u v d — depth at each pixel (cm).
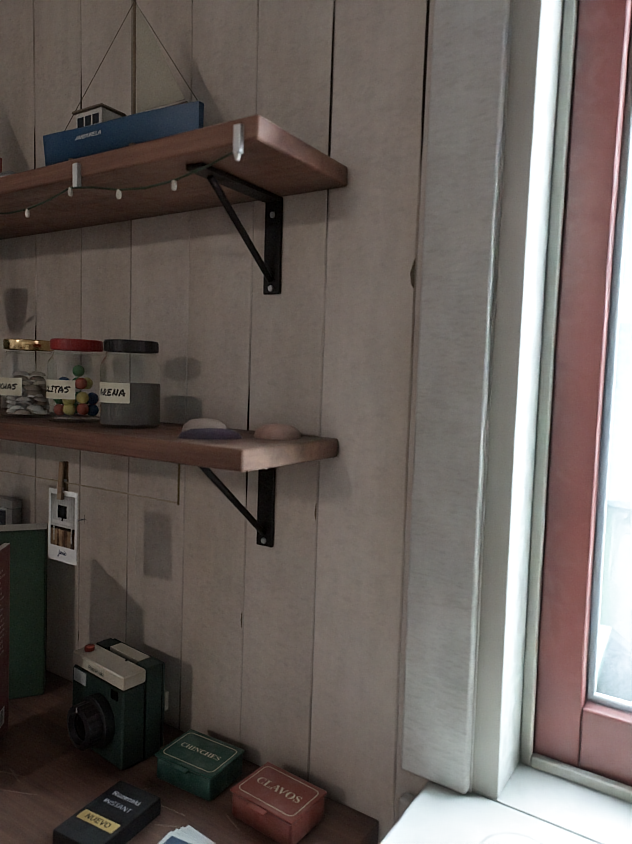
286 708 77.9
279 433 68.3
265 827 68.1
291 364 75.4
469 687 63.5
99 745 78.4
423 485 65.2
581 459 66.5
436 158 63.1
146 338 88.6
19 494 106.7
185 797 73.9
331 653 74.0
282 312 75.8
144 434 68.9
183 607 86.7
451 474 63.5
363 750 72.1
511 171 60.6
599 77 64.2
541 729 69.9
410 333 67.0
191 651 86.2
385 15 67.1
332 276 71.9
